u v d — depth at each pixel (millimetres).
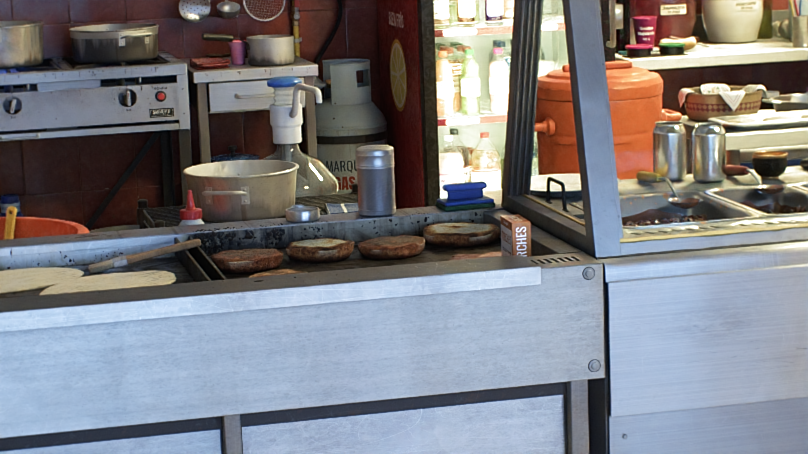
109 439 3131
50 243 3576
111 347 3071
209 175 5292
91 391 3075
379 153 3697
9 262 3563
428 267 3234
